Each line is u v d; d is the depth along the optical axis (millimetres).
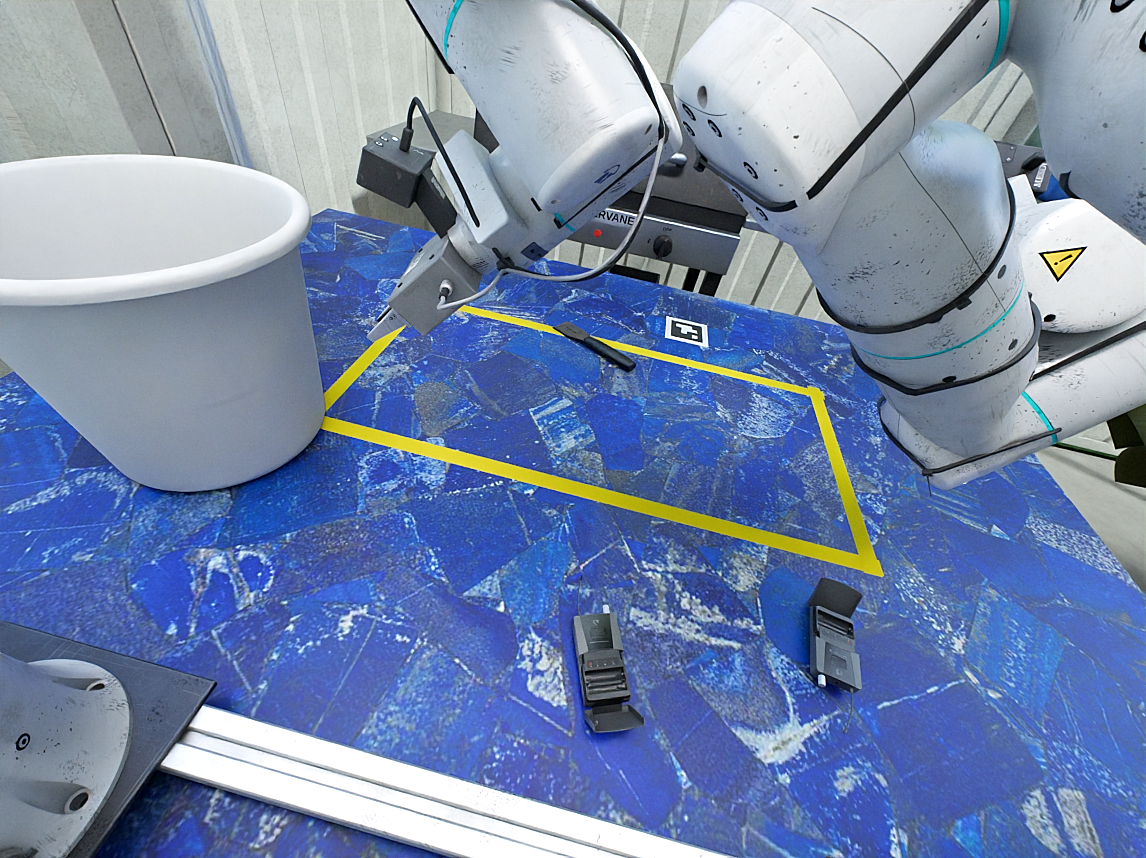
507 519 549
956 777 419
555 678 430
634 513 583
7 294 300
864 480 692
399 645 431
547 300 950
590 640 438
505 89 279
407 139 399
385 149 388
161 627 412
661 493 614
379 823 311
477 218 376
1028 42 165
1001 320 286
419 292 424
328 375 686
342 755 334
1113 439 1538
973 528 652
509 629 456
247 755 332
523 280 998
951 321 279
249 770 321
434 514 539
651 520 579
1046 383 371
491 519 546
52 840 271
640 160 348
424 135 1245
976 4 155
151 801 331
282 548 482
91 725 301
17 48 710
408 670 416
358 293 863
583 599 490
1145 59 126
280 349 465
